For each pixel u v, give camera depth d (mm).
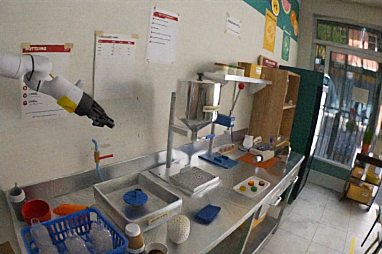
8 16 488
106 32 837
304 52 2816
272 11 1950
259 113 1999
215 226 805
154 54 1067
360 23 2162
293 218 2164
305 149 2231
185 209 900
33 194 725
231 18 1455
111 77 921
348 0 2077
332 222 2033
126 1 851
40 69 487
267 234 1684
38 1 559
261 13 1782
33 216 621
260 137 1961
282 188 1350
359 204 2356
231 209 926
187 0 1114
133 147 1129
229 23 1453
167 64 1152
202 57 1346
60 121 793
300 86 2157
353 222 1976
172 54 1155
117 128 1025
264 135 1995
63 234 586
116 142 1040
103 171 993
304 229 1959
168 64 1157
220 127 1711
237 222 837
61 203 782
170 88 1217
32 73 474
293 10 2441
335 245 1645
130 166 1116
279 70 1799
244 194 1033
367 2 1841
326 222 2046
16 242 675
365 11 1988
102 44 837
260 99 1971
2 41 506
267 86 1904
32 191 720
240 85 1301
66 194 853
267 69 1874
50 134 769
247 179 1193
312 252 1603
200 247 684
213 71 1466
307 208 2355
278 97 1849
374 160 2254
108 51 870
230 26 1471
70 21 697
